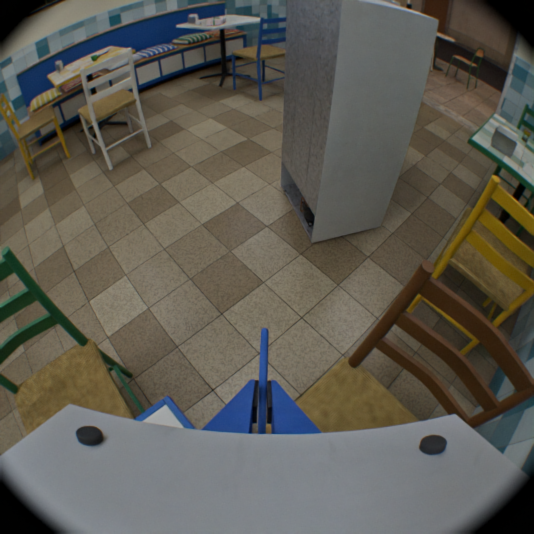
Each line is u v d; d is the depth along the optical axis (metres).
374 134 1.146
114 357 1.257
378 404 0.740
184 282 1.498
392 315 0.606
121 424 0.057
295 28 1.006
